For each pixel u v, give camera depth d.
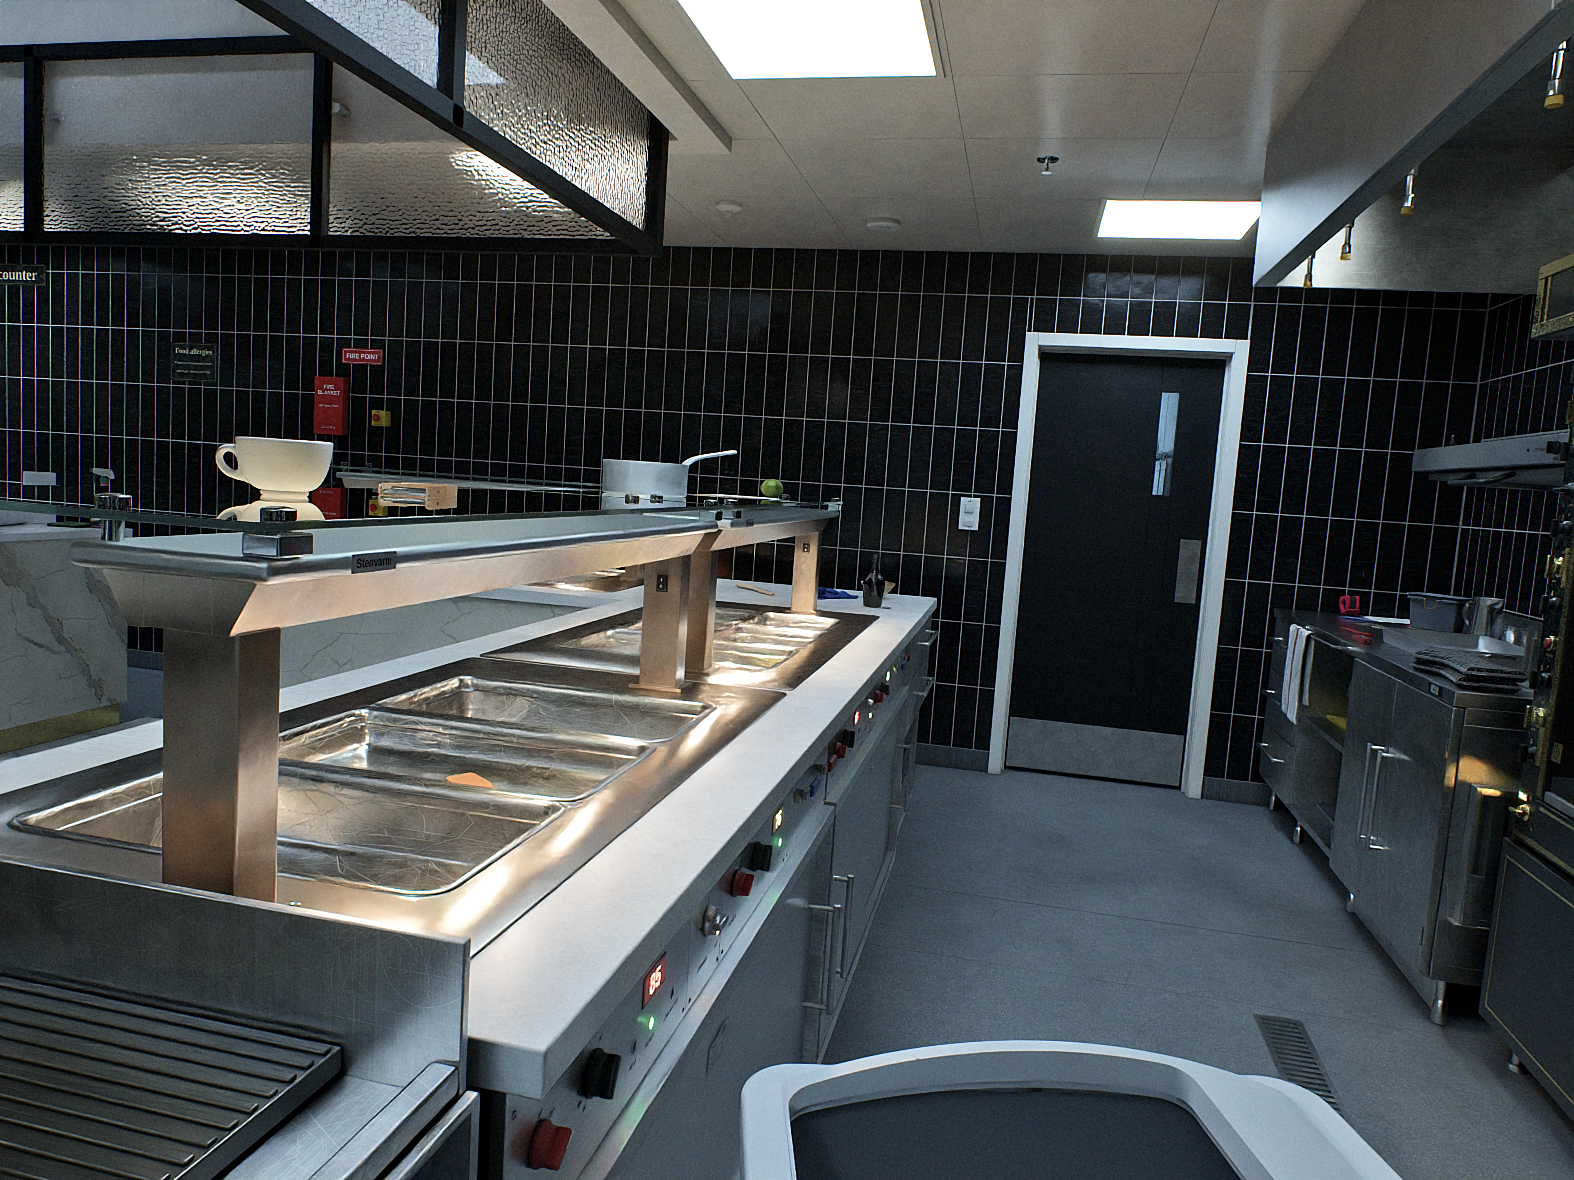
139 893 0.798
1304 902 3.640
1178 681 4.933
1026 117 3.088
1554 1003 2.306
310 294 5.652
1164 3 2.323
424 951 0.747
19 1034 0.747
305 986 0.772
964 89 2.904
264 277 5.706
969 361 4.922
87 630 4.675
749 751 1.656
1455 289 3.095
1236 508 4.717
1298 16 2.339
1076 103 2.951
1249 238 4.293
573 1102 0.931
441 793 1.349
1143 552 4.921
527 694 2.028
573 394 5.368
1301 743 4.254
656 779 1.459
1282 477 4.664
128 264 5.890
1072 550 4.991
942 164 3.591
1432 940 2.778
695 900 1.134
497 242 3.459
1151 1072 1.026
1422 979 2.928
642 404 5.292
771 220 4.536
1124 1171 1.060
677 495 2.454
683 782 1.467
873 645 2.832
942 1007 2.736
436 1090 0.719
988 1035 2.610
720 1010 1.338
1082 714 5.043
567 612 3.536
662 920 1.026
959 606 5.025
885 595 4.137
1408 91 1.923
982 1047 1.021
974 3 2.386
